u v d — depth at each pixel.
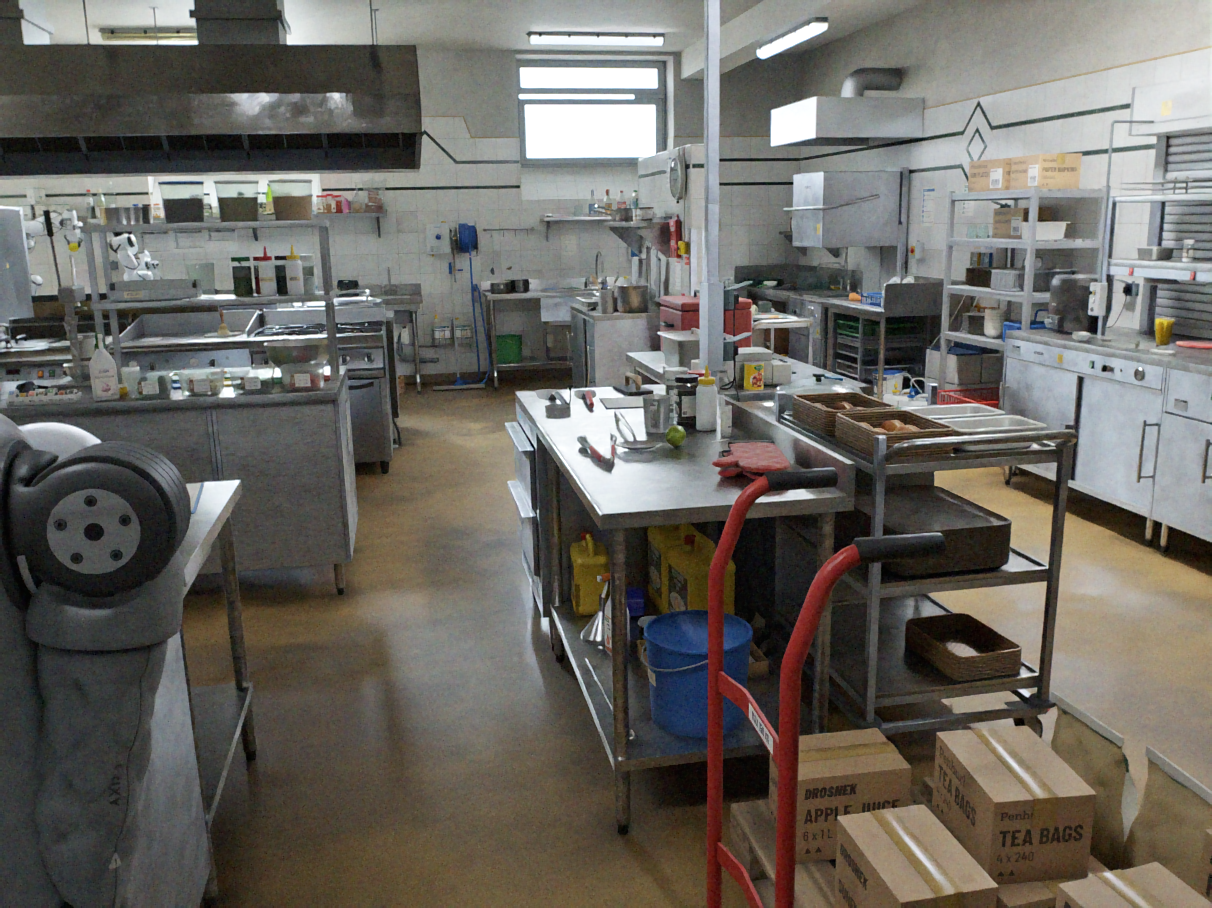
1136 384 4.769
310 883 2.452
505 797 2.811
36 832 0.724
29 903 0.722
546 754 3.037
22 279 7.522
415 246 9.963
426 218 9.924
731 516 1.520
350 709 3.344
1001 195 6.100
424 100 9.684
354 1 7.460
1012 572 2.780
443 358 10.261
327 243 4.454
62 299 4.304
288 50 5.904
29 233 8.318
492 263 10.145
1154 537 4.801
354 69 5.873
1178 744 3.004
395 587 4.472
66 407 3.929
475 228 9.794
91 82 5.545
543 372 10.489
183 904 2.008
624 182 10.367
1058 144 6.380
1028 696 2.894
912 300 7.361
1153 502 4.679
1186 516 4.479
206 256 9.607
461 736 3.154
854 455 2.733
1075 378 5.218
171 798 1.980
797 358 8.901
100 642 0.712
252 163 6.705
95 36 8.480
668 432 3.048
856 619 3.334
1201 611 4.005
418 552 4.946
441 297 10.122
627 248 10.375
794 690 1.211
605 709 2.839
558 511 3.541
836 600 3.471
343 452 4.261
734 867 1.589
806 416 3.109
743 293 9.997
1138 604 4.094
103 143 6.407
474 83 9.737
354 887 2.435
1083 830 1.893
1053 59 6.378
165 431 4.051
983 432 2.730
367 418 6.361
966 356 7.035
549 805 2.769
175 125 5.604
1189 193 4.779
